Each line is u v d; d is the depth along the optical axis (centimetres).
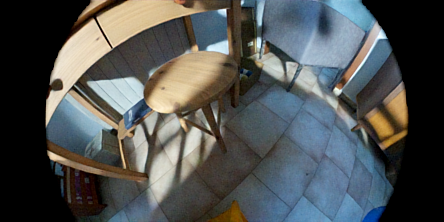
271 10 57.1
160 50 53.6
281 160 53.9
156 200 44.6
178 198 46.0
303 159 52.3
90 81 29.3
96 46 9.2
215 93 22.4
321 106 72.1
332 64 54.7
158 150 61.6
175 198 45.9
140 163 56.7
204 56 32.5
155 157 59.0
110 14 7.2
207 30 74.3
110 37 10.6
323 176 44.6
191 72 27.2
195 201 45.3
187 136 66.1
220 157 57.8
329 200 35.9
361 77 46.2
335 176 42.6
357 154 45.4
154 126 72.2
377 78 29.2
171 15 16.8
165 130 69.6
